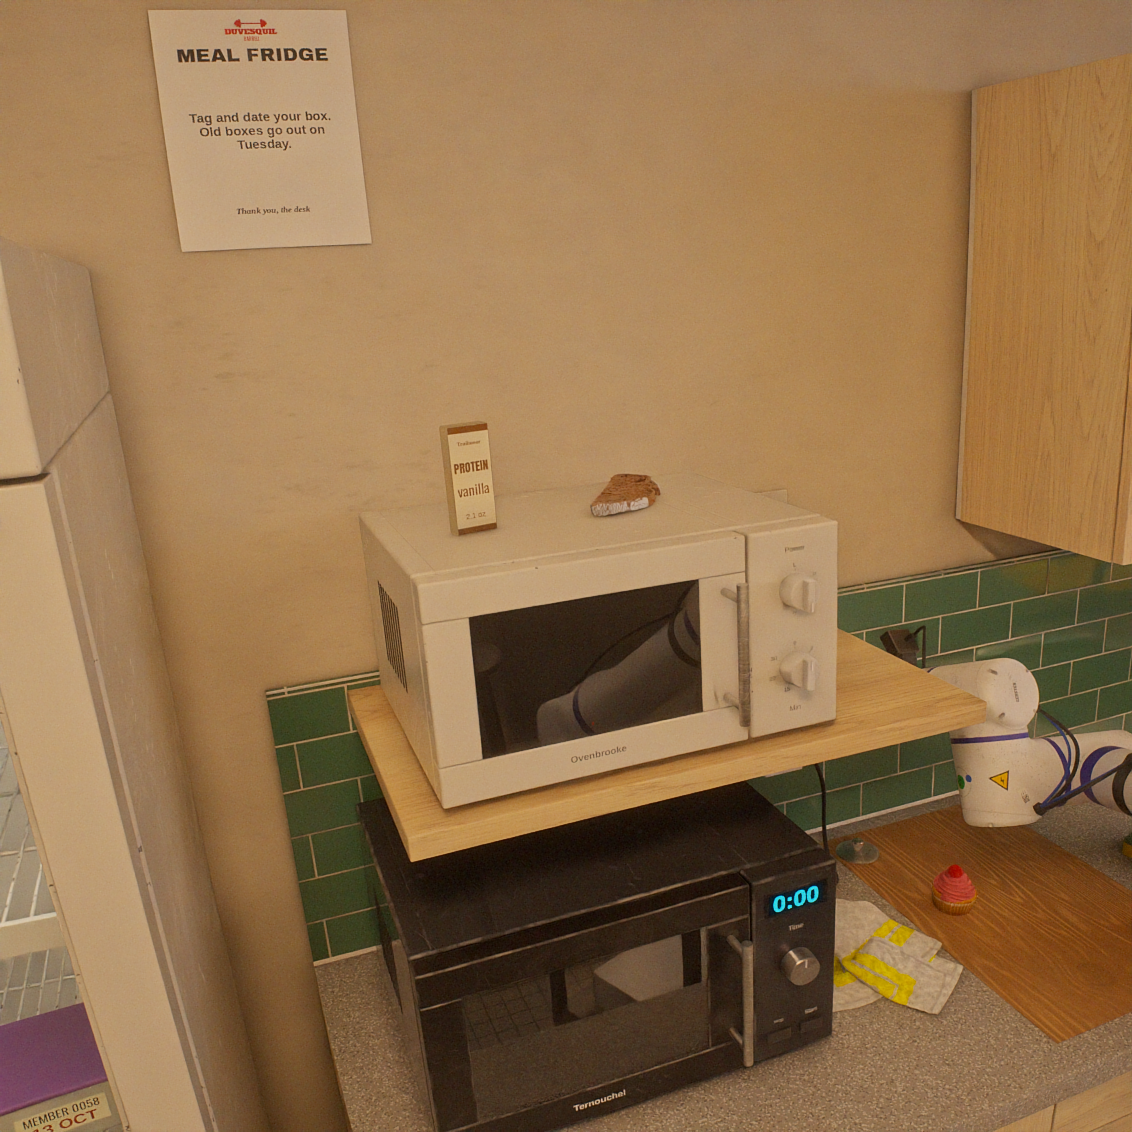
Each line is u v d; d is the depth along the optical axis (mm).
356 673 1360
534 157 1266
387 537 1112
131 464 1194
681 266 1373
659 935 1090
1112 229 1277
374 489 1303
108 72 1078
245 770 1341
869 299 1491
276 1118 1500
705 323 1408
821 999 1206
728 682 1084
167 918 795
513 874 1157
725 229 1382
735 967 1142
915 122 1442
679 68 1301
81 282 1015
